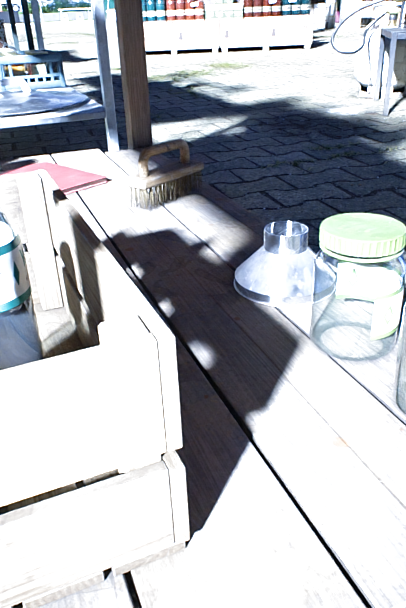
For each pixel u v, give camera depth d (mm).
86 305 474
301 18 6579
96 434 271
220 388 476
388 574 315
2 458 255
